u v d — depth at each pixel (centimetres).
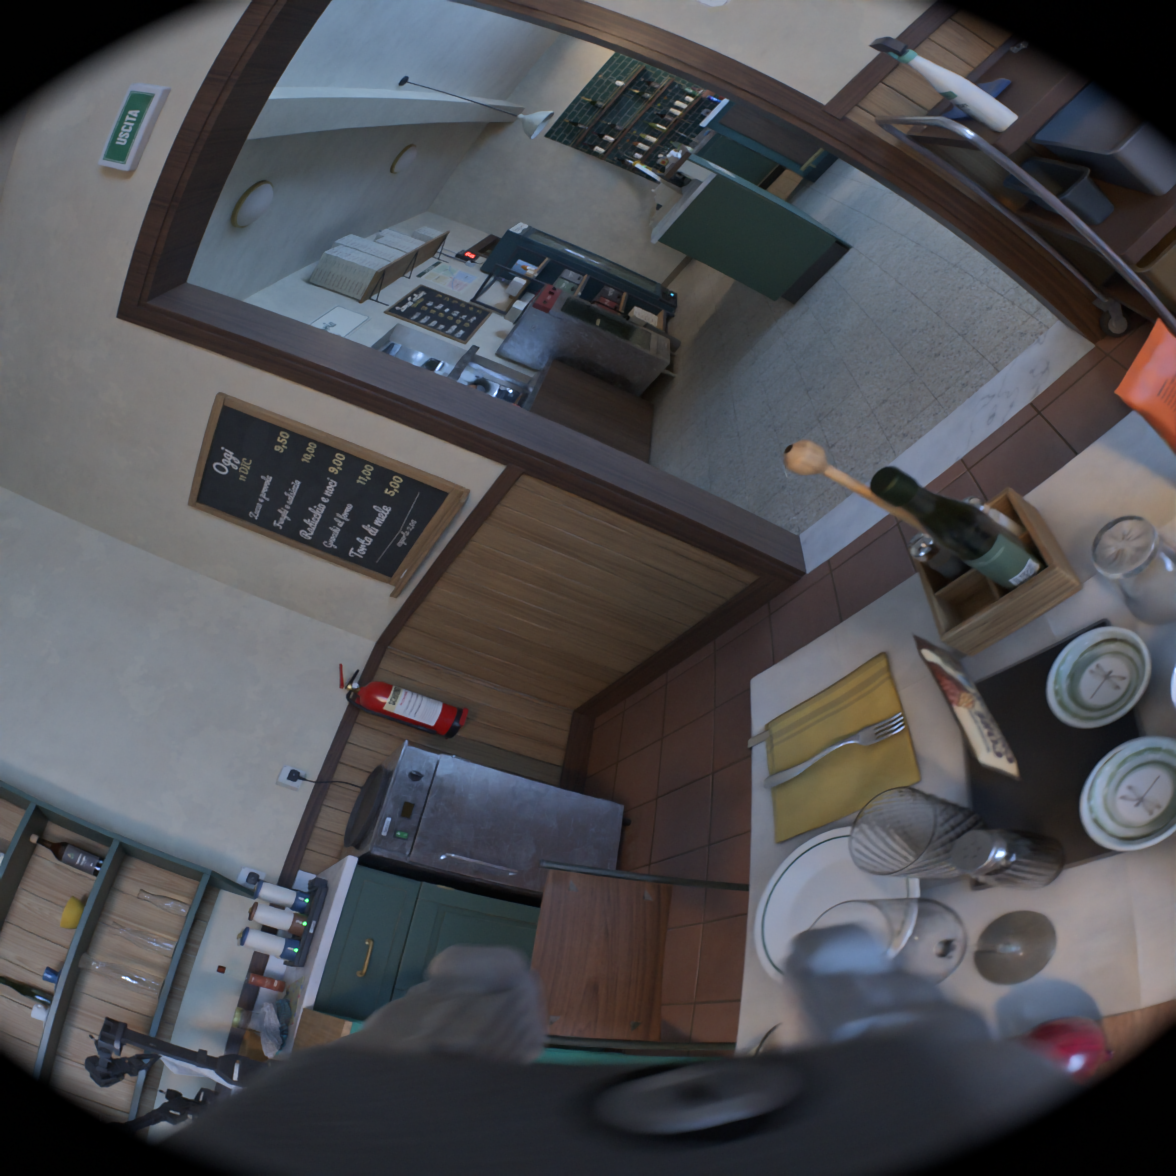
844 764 66.2
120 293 164.6
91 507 243.6
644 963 86.8
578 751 299.5
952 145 91.7
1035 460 153.3
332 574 258.8
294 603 276.6
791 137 431.7
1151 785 34.2
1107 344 138.8
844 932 10.1
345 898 164.7
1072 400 146.9
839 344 290.9
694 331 541.0
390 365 199.7
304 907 176.6
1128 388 32.3
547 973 82.4
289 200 357.2
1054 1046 23.2
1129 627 43.6
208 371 188.2
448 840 198.3
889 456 217.2
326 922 157.0
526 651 283.0
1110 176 83.6
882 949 9.5
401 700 256.3
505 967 10.4
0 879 131.8
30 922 143.0
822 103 109.0
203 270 325.5
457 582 254.0
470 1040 7.6
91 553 246.7
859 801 61.1
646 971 85.7
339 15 196.7
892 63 94.1
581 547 233.0
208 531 247.3
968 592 60.6
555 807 224.3
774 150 445.3
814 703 76.1
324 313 446.8
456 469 212.0
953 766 53.7
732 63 103.3
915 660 65.5
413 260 542.4
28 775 177.9
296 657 267.0
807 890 58.9
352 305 475.8
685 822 211.4
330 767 240.1
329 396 193.6
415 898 175.7
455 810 206.9
